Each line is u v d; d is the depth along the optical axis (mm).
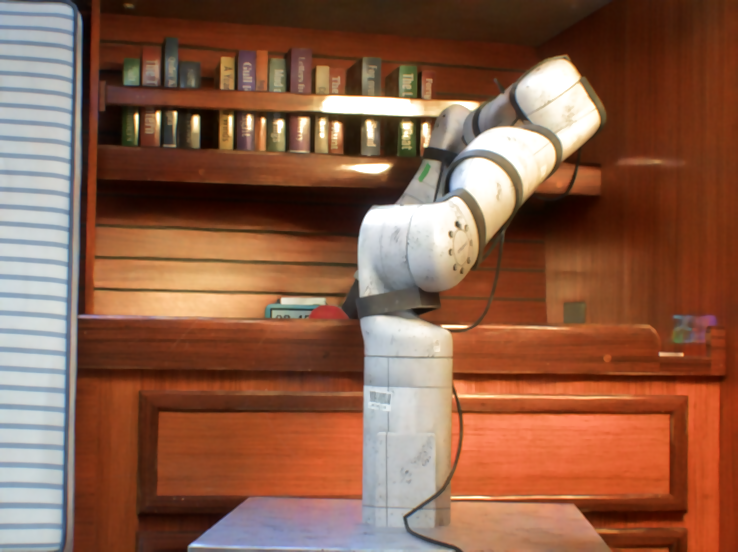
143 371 1910
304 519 1643
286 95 2447
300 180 2437
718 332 2032
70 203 1815
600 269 2523
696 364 2025
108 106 2628
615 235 2457
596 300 2539
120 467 1901
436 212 1604
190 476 1903
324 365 1934
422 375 1597
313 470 1932
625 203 2416
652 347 2015
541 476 1986
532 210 2828
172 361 1900
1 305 1740
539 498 1977
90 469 1894
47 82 1865
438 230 1591
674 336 2208
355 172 2454
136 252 2598
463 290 2762
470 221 1640
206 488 1906
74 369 1752
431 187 2233
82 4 2589
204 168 2410
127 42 2662
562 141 1874
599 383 2018
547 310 2799
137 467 1900
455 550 1412
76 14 1915
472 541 1482
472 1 2521
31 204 1797
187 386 1920
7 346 1723
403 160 2469
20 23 1890
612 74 2488
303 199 2700
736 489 1991
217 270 2634
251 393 1914
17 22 1890
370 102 2471
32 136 1831
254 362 1918
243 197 2668
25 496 1665
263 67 2488
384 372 1602
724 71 2058
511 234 2808
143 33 2668
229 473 1912
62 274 1777
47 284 1764
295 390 1944
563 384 2009
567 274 2691
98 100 2412
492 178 1712
